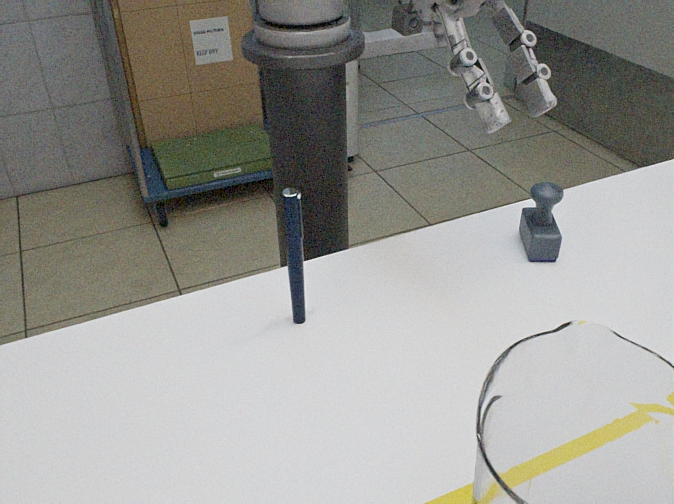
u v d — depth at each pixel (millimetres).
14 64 2184
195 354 595
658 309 633
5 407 546
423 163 2559
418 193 2366
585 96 2666
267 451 504
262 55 850
